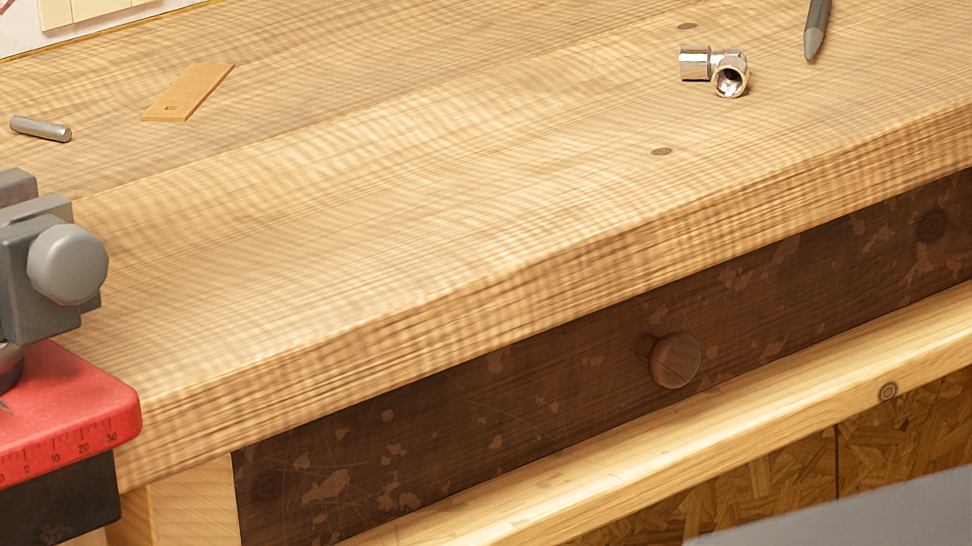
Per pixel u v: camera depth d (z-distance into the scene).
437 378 1.144
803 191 1.188
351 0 1.427
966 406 1.917
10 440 0.946
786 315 1.263
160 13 1.425
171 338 1.053
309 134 1.248
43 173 1.227
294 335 1.048
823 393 1.239
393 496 1.148
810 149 1.189
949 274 1.324
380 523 1.148
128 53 1.373
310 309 1.070
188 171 1.215
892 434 1.877
